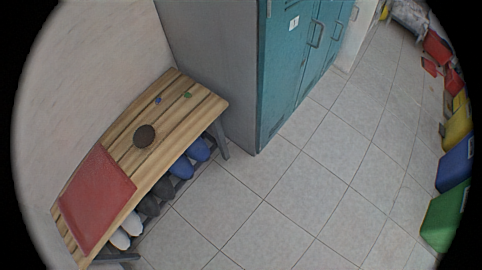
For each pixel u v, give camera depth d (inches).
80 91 20.35
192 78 32.93
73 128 22.13
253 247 36.23
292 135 45.27
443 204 28.45
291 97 34.68
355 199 38.63
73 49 16.02
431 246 30.21
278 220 38.15
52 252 16.50
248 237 37.08
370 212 37.11
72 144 23.15
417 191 37.48
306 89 40.75
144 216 39.13
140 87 29.59
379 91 49.86
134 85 28.29
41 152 18.12
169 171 36.89
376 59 55.50
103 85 23.28
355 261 33.11
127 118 28.06
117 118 28.21
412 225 34.23
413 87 50.78
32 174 17.44
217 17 17.18
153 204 32.24
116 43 21.04
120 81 25.53
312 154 43.28
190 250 36.25
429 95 49.54
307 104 48.42
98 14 15.97
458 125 33.59
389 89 50.20
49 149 19.38
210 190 41.16
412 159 41.02
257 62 19.47
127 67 25.11
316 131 45.43
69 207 22.16
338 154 42.95
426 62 56.76
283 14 15.50
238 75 23.24
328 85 50.72
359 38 40.15
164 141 26.17
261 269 34.31
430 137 43.13
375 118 46.28
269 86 23.43
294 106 41.31
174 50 28.95
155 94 29.50
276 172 42.10
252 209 39.30
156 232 37.74
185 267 34.75
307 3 17.39
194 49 24.91
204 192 41.03
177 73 30.97
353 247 34.47
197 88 29.41
